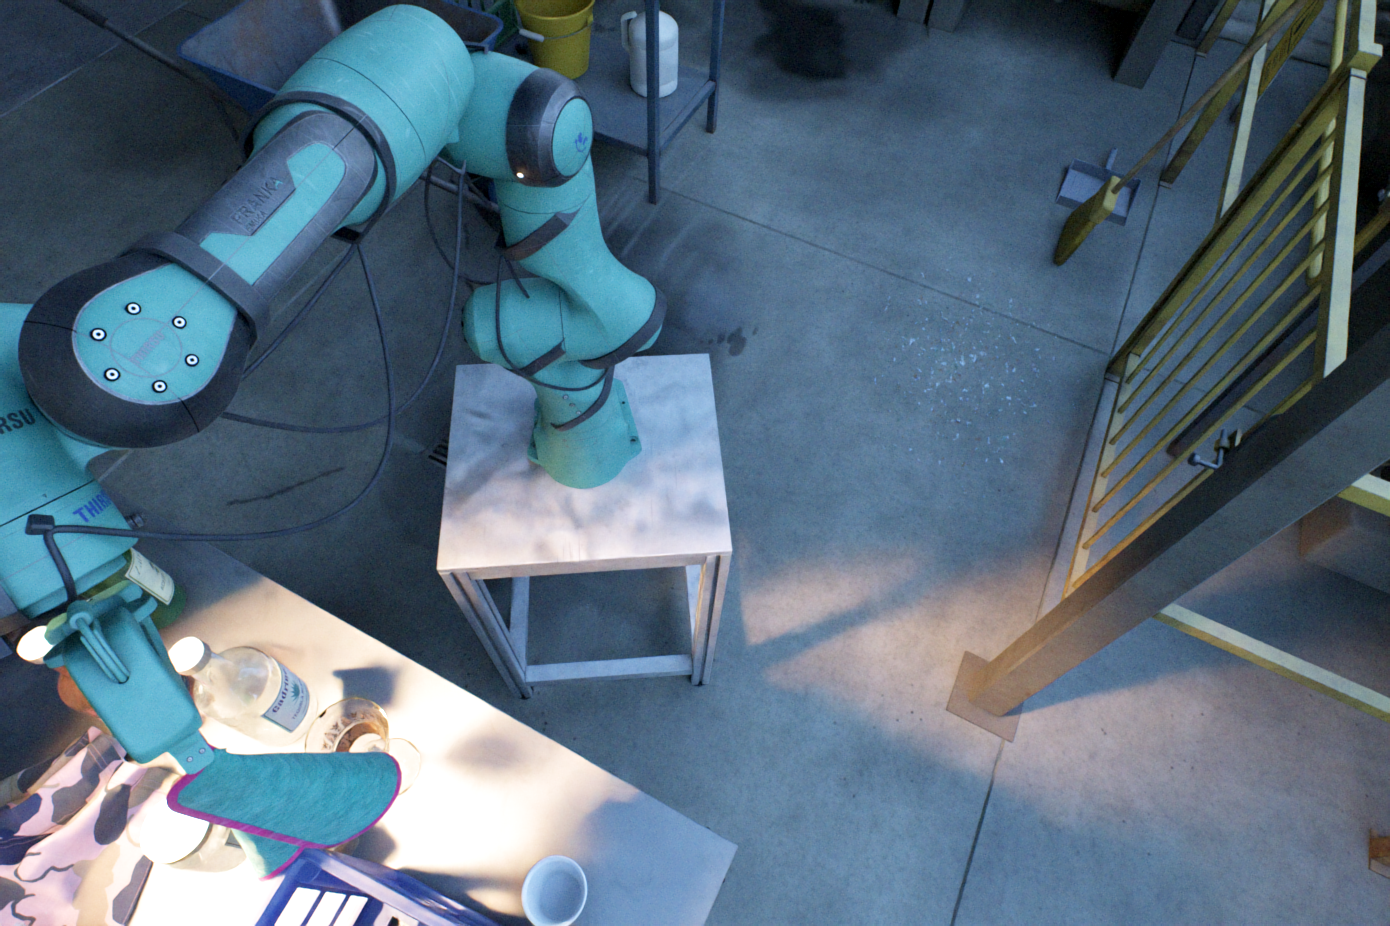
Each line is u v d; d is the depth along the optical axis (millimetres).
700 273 2600
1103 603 1311
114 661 421
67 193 2712
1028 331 2509
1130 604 1278
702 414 1362
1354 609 2037
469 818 957
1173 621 1419
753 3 3487
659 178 2697
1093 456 2263
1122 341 2499
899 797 1762
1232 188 2050
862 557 2071
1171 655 1956
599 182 2824
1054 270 2658
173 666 538
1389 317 2591
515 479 1283
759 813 1736
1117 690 1905
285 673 937
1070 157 2981
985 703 1830
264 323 473
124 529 479
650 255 2637
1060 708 1878
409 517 2093
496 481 1279
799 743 1817
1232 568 2088
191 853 828
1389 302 2628
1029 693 1687
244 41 2373
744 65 3234
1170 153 3013
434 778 980
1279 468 936
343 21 2585
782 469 2208
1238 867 1709
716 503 1270
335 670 1047
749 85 3162
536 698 1853
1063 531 2132
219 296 450
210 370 440
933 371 2410
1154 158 2994
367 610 1954
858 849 1704
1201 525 1068
